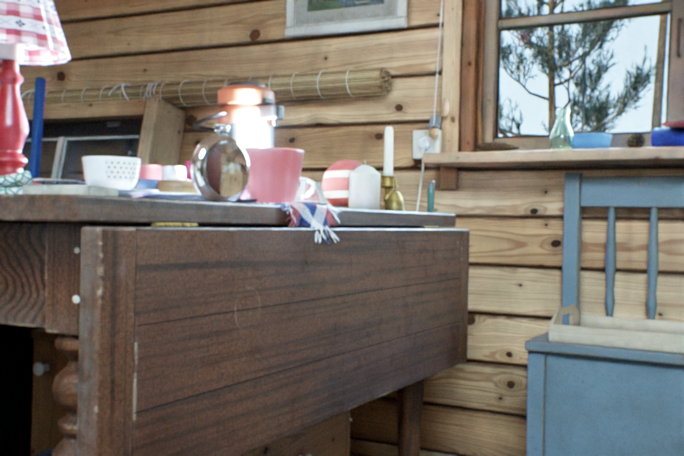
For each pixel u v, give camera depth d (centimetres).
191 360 100.4
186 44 289.0
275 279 116.7
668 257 217.9
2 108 134.4
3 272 101.5
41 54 144.5
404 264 157.0
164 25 293.3
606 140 218.7
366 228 148.0
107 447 88.3
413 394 184.2
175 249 97.2
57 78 316.6
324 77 254.7
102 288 87.0
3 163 134.4
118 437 89.7
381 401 255.5
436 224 180.4
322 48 264.4
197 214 106.2
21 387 186.9
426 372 168.1
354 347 139.2
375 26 253.7
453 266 180.7
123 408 90.3
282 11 271.2
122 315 89.7
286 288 119.4
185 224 103.3
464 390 243.2
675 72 221.9
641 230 220.8
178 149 285.8
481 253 240.7
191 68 288.1
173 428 97.8
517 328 235.9
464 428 243.3
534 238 233.6
